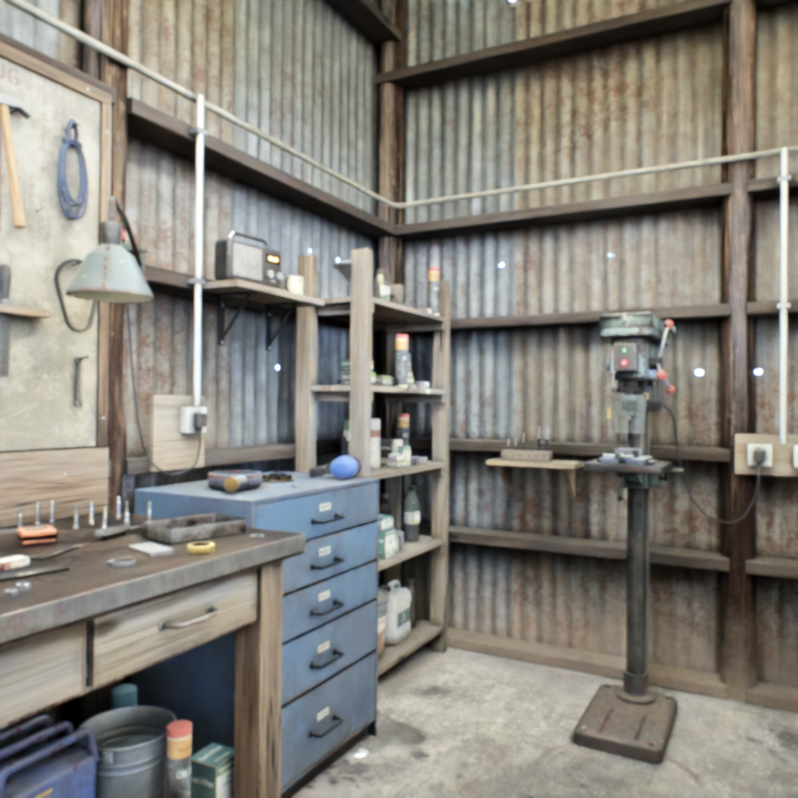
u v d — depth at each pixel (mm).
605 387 3216
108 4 2048
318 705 2171
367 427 2683
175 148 2390
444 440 3335
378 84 3647
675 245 3086
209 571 1391
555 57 3332
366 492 2425
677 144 3084
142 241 2340
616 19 3061
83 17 2066
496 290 3472
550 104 3360
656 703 2672
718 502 2988
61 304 1840
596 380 3239
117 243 1515
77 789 1446
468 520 3523
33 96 1792
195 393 2287
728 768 2291
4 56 1715
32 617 1056
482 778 2216
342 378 2816
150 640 1321
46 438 1829
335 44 3368
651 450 2972
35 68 1787
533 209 3229
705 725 2600
